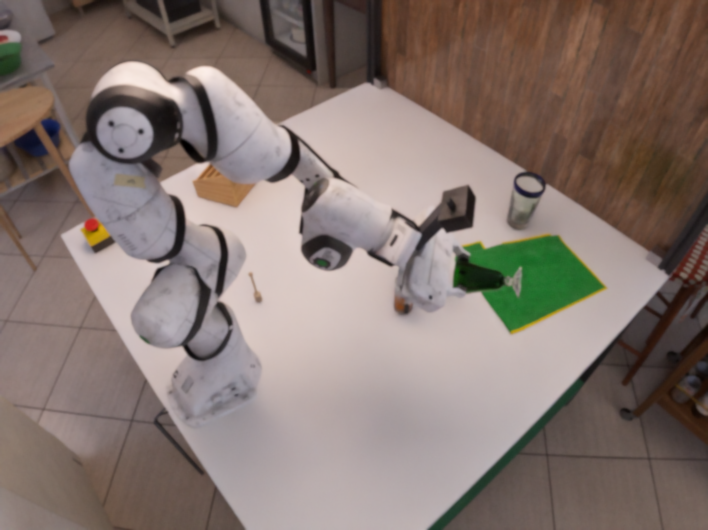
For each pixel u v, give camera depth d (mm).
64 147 2769
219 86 667
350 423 1070
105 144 599
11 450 1302
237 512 959
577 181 1426
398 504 964
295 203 1487
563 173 1451
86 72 3753
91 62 3853
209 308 867
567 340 1183
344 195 794
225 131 684
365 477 998
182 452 1247
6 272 2495
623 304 1243
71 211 2764
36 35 4034
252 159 719
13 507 1052
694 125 1066
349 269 1329
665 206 1238
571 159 1401
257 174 742
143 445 1930
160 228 753
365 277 1312
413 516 949
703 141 1068
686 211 1196
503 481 1823
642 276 1298
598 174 1354
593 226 1412
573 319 1219
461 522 1739
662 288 2353
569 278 1295
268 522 947
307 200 813
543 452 1885
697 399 1741
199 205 1492
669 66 1039
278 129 765
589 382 2060
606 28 1107
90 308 2343
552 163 1464
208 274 850
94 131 589
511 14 1289
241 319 1239
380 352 1175
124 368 2143
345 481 994
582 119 1300
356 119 1745
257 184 1544
